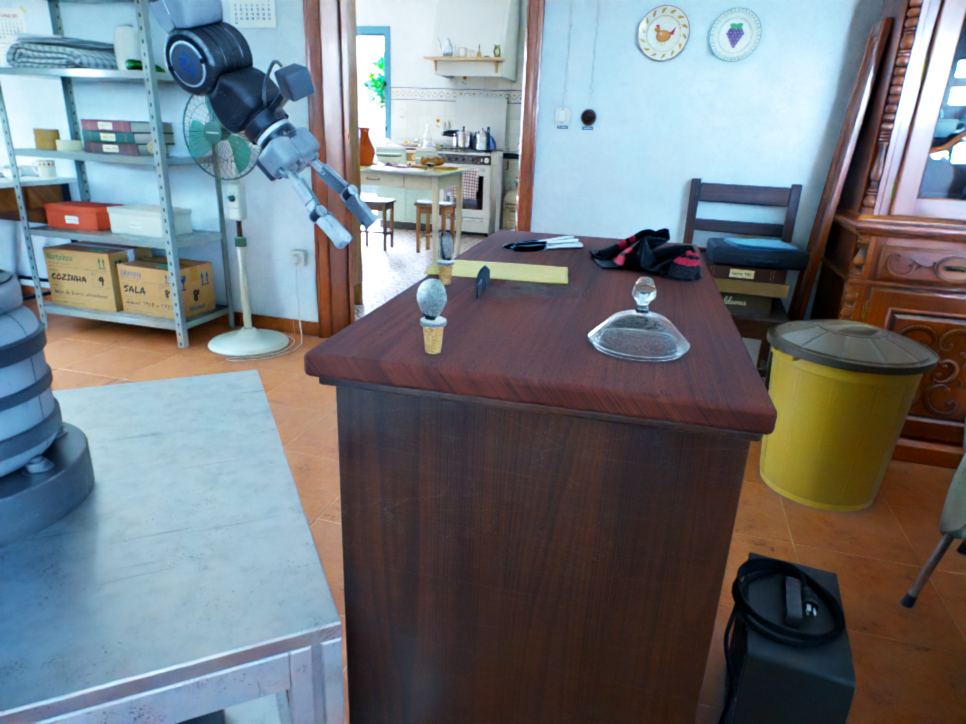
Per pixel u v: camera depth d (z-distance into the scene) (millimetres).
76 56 2907
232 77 603
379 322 805
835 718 1025
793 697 1042
